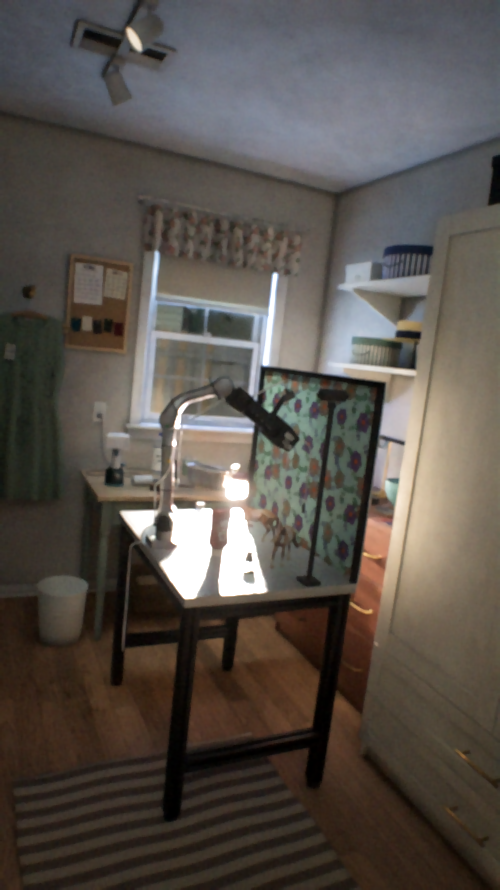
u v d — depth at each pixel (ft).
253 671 9.137
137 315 10.826
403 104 7.577
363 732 7.250
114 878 5.197
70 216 10.042
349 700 8.560
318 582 6.164
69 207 10.008
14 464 9.846
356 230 11.400
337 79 7.111
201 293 11.260
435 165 9.409
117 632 8.186
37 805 5.931
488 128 7.969
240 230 10.952
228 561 6.603
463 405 6.013
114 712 7.703
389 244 10.448
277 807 6.301
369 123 8.323
